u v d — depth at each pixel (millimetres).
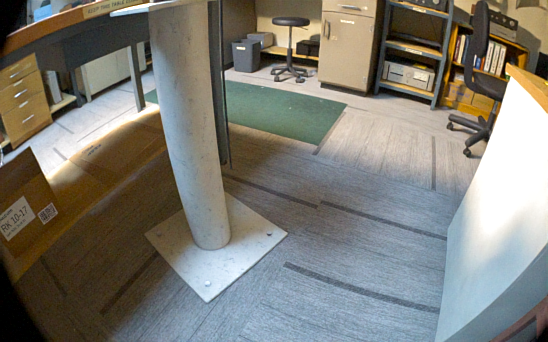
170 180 1254
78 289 694
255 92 2163
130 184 1207
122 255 868
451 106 2158
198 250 925
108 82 2207
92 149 1047
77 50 625
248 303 781
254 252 939
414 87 2131
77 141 1516
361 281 857
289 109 1918
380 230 1051
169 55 544
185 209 835
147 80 2482
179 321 695
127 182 1217
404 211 1138
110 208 1060
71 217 717
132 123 1260
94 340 554
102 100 2101
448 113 2067
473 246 659
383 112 1967
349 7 1779
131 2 566
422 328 683
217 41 1041
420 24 2163
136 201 1117
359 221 1092
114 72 2237
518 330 307
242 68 2576
